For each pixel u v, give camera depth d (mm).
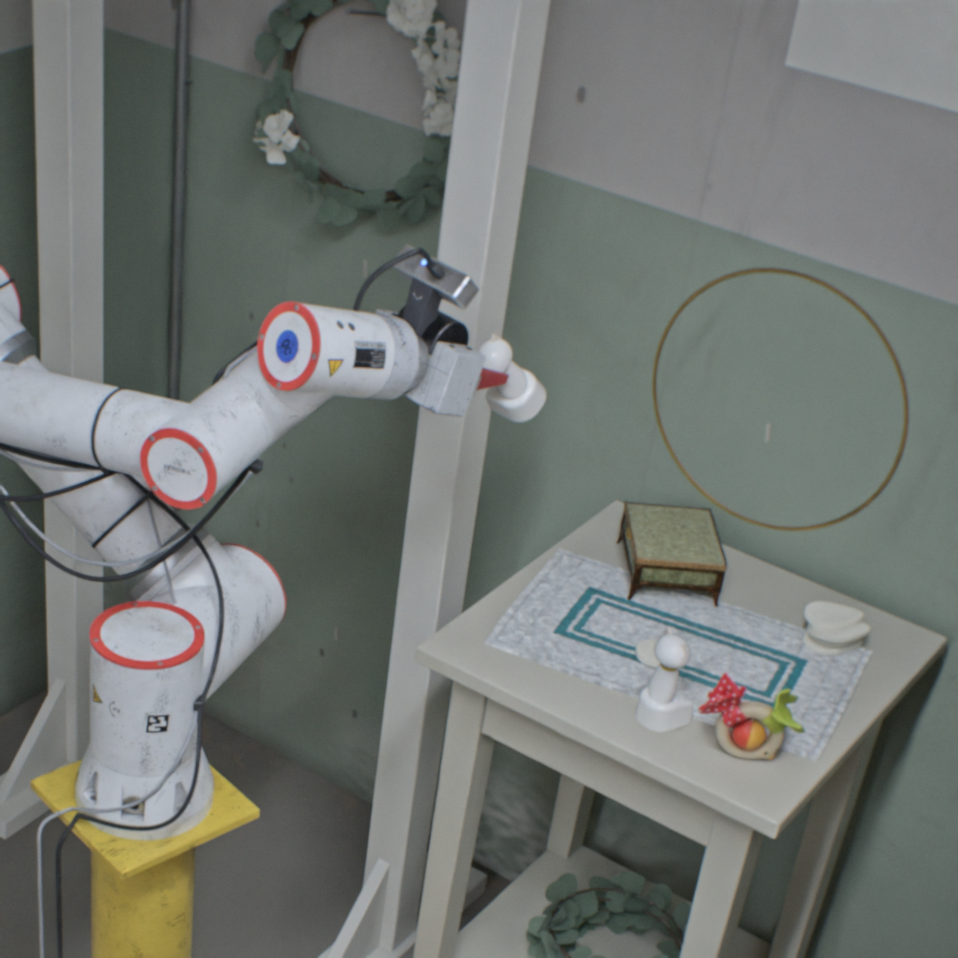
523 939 2466
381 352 1662
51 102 2318
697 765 1922
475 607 2138
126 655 1779
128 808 1870
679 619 2138
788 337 2141
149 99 2602
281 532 2832
